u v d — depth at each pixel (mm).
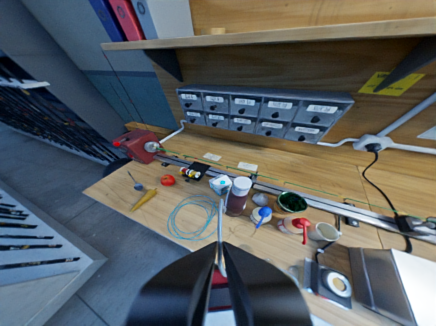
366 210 438
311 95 386
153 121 974
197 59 483
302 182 536
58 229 1107
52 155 2083
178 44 326
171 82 609
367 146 468
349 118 454
